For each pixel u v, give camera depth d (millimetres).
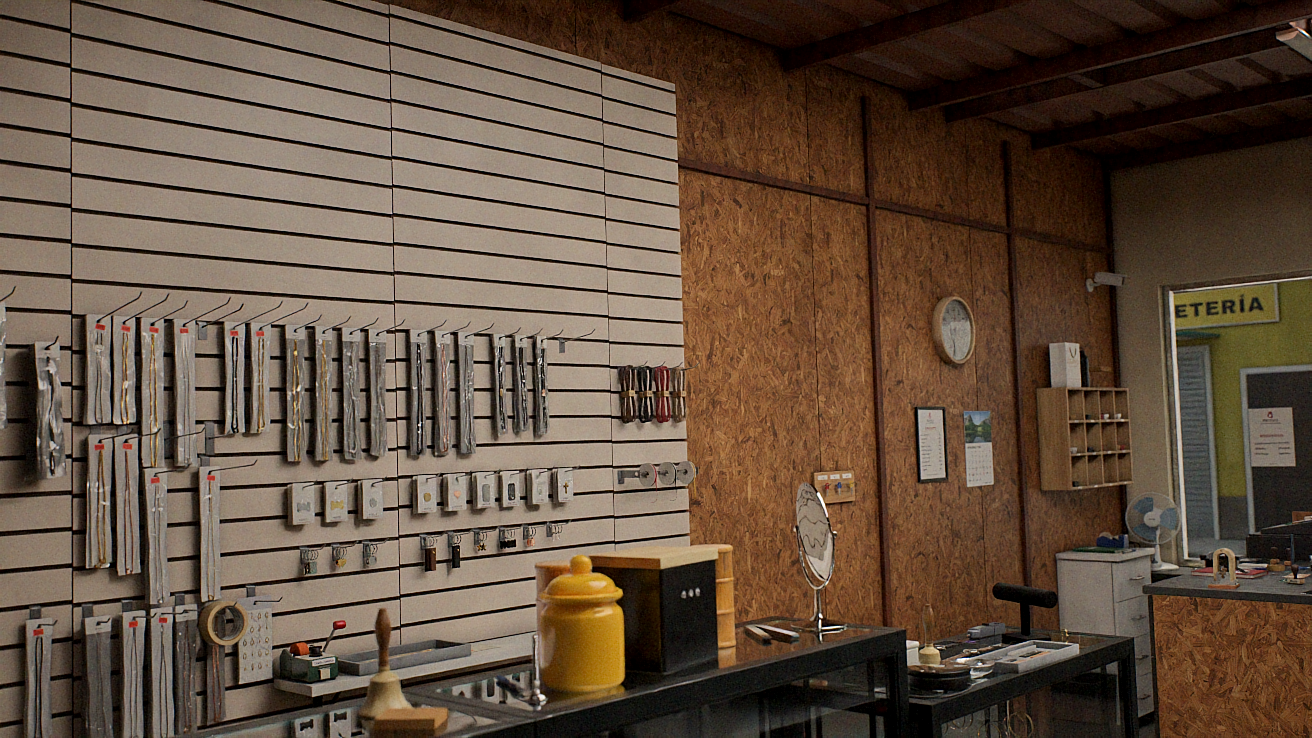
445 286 3427
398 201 3331
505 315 3576
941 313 5337
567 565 2145
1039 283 6116
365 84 3279
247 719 2939
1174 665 4136
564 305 3746
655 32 4182
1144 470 6595
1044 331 6123
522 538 3570
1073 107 5701
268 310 3033
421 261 3374
